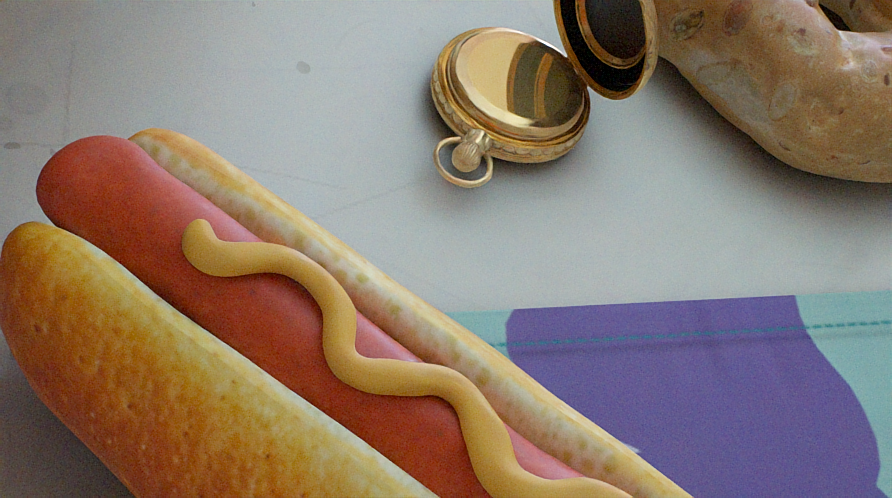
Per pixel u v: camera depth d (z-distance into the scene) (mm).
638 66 452
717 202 465
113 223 353
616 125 471
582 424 357
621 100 476
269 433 341
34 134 422
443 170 439
